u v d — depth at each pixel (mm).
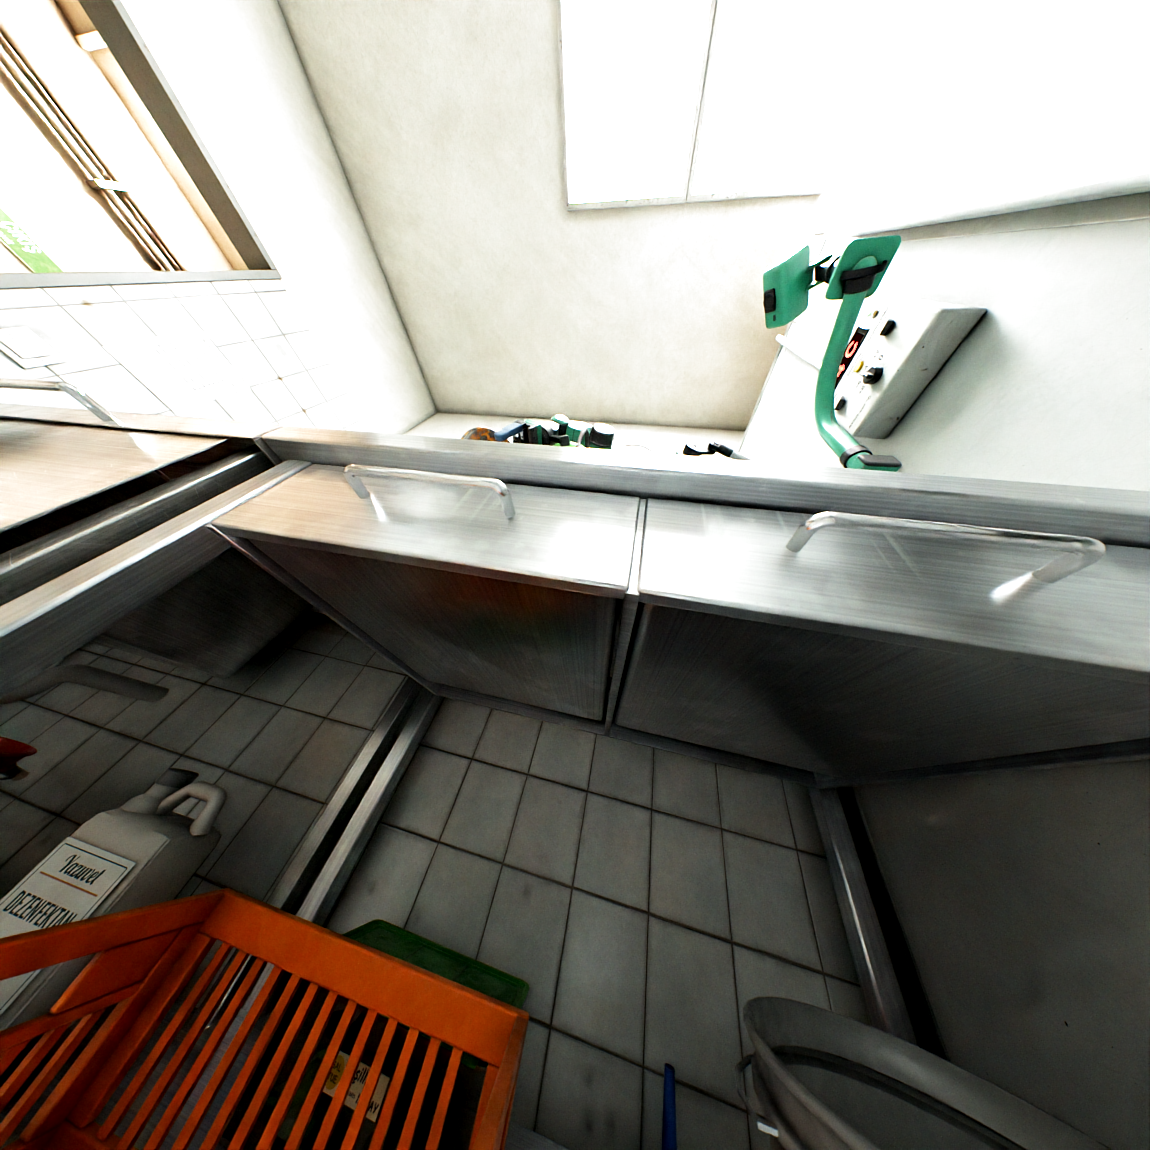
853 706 293
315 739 726
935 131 512
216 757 703
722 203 1314
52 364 841
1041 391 379
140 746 723
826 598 206
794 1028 256
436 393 2280
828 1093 238
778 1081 180
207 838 474
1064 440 352
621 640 280
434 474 268
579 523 273
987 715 251
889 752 365
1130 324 315
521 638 348
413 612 361
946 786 421
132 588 255
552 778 659
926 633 186
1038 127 361
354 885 551
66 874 397
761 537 253
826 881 541
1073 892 300
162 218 1646
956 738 296
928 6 569
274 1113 246
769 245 1374
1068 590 206
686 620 242
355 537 266
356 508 299
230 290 1164
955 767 352
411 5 1126
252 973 294
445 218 1542
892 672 234
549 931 507
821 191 1213
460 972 424
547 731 726
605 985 468
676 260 1475
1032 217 413
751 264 1431
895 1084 243
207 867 572
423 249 1655
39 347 812
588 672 385
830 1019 265
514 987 428
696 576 224
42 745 730
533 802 630
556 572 230
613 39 1069
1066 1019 293
